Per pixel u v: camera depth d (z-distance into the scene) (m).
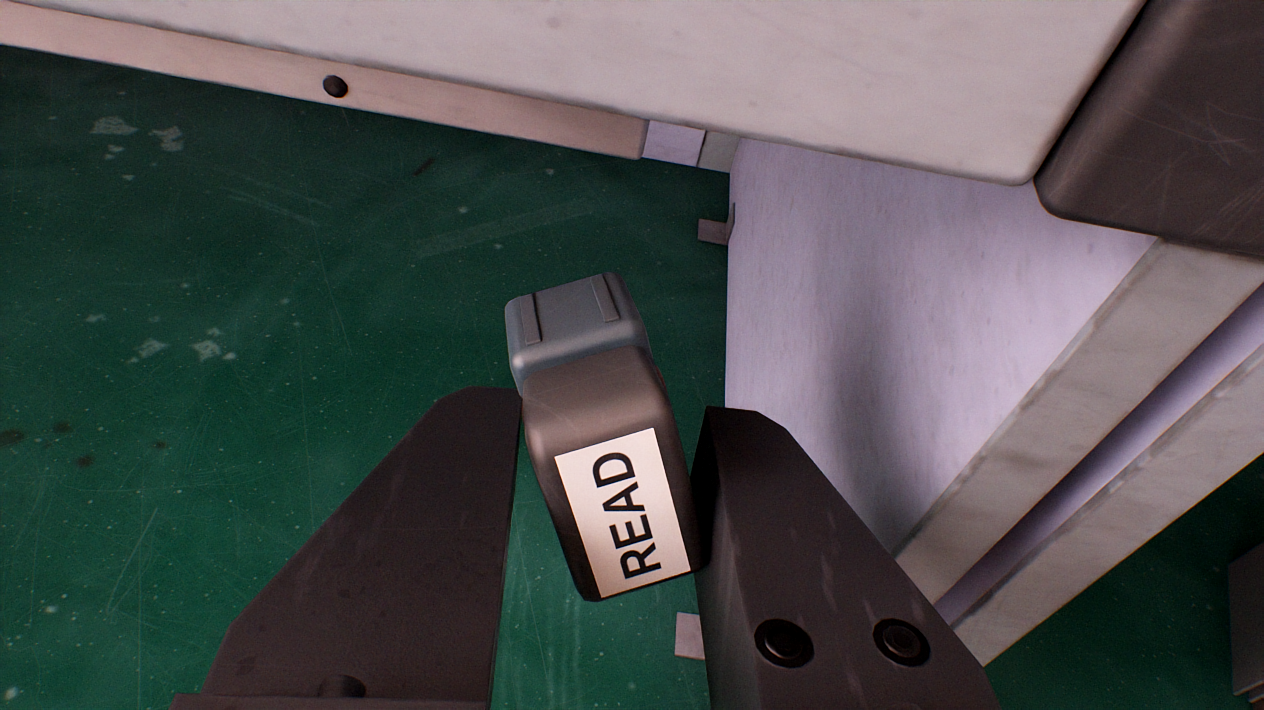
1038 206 0.151
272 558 0.342
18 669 0.303
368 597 0.118
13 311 0.396
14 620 0.313
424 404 0.400
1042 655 0.369
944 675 0.121
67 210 0.440
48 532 0.335
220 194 0.464
